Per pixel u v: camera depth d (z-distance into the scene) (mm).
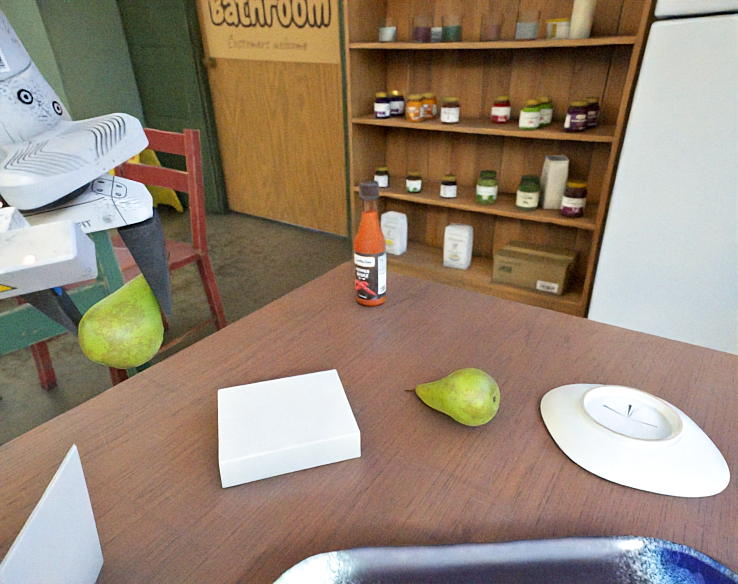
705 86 1431
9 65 324
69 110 3392
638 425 524
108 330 440
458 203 2324
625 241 1664
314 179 3221
